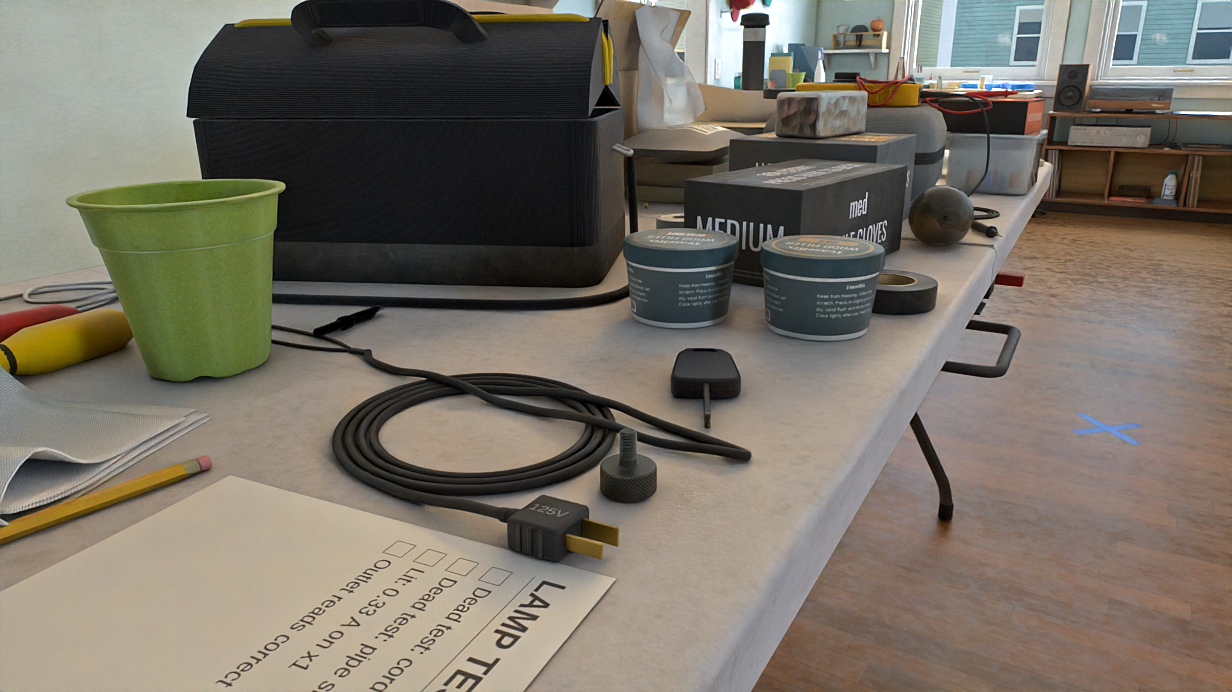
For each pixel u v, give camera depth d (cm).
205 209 46.8
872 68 617.9
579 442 41.2
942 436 217.9
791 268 56.1
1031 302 338.8
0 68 196.5
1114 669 133.8
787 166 82.5
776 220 68.8
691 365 49.2
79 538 34.1
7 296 69.9
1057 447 211.1
